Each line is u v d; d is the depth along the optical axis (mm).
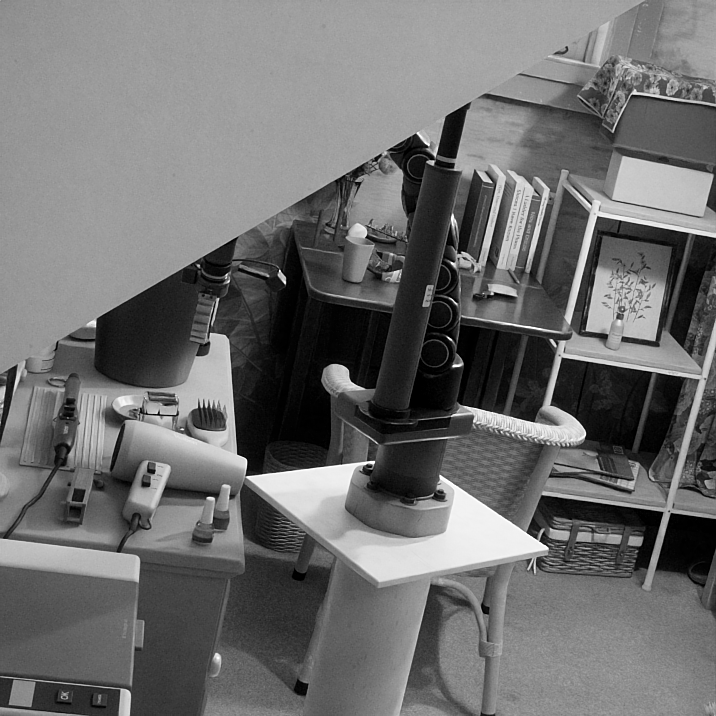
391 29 1008
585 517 4159
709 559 4328
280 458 3988
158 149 1000
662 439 4547
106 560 1921
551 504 4195
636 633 3903
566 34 1030
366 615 2289
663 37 4236
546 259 4241
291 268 4173
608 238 4080
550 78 4146
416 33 1012
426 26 1012
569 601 3994
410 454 2259
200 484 2273
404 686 2369
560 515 4137
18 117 979
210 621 2154
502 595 3308
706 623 4051
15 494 2158
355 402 2225
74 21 970
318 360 4292
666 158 4000
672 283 4427
